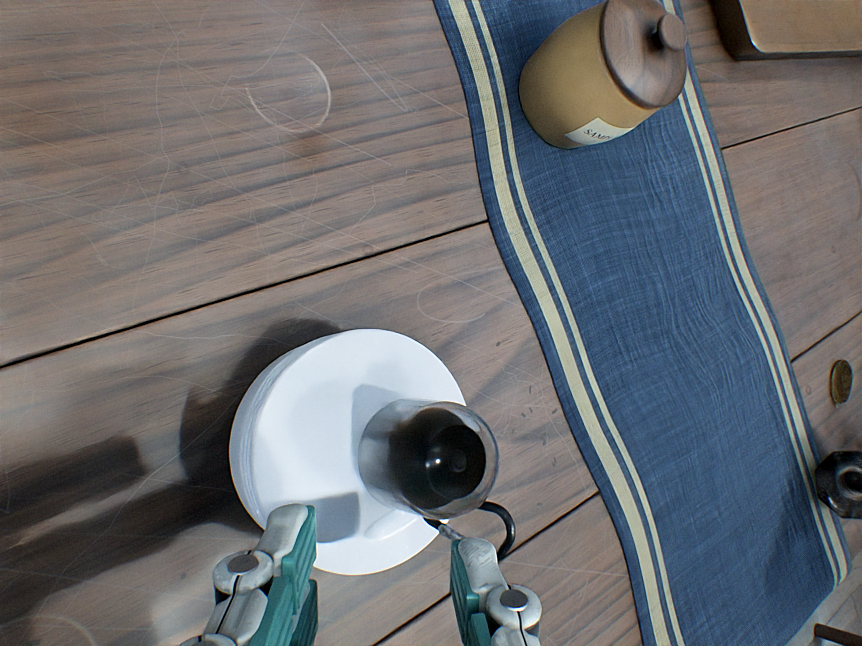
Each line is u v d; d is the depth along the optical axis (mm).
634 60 334
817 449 520
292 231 310
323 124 326
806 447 509
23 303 250
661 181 457
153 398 270
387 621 311
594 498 390
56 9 268
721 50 517
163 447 270
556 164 406
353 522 241
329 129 327
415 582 322
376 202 336
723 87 512
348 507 238
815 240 556
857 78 637
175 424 273
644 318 431
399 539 255
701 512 437
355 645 302
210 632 147
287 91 318
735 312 483
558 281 394
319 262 316
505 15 398
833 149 593
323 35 332
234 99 304
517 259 380
